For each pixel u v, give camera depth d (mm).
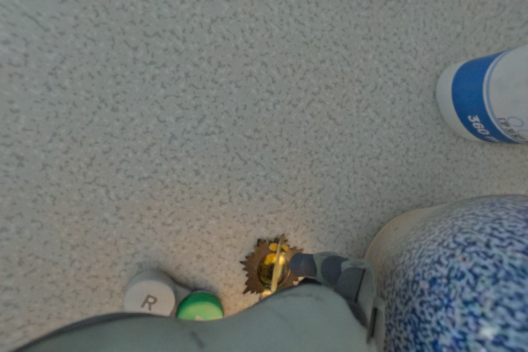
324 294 81
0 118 153
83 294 178
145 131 170
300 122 191
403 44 199
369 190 213
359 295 92
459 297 123
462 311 121
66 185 165
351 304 86
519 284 117
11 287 168
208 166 182
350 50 191
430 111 214
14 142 156
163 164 176
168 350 58
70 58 155
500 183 242
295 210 202
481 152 232
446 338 122
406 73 204
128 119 167
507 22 215
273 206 197
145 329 61
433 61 207
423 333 129
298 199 201
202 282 195
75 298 177
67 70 156
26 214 163
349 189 209
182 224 185
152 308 172
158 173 176
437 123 217
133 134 169
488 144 232
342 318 77
